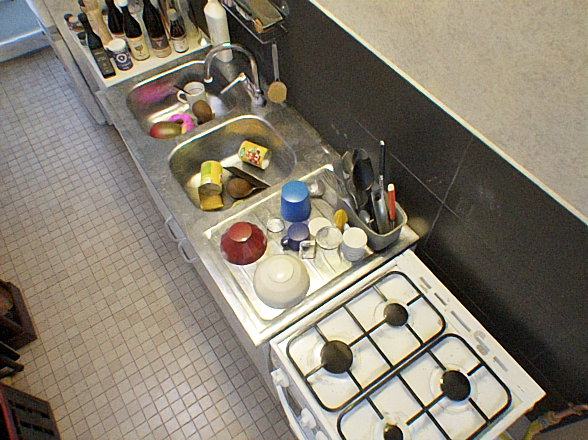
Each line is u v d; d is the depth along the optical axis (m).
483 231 1.083
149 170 1.508
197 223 1.393
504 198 0.968
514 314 1.143
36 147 2.731
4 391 1.619
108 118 2.743
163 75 1.782
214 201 1.606
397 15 0.984
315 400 1.119
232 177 1.690
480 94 0.895
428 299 1.252
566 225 0.863
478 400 1.112
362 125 1.313
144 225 2.409
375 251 1.331
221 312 2.133
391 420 1.087
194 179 1.684
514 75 0.808
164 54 1.812
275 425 1.861
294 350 1.188
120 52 1.718
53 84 3.038
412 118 1.099
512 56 0.793
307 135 1.584
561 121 0.775
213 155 1.691
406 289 1.275
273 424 1.864
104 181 2.580
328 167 1.506
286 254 1.285
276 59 1.470
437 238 1.271
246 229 1.293
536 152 0.850
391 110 1.156
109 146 2.724
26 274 2.265
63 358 2.032
